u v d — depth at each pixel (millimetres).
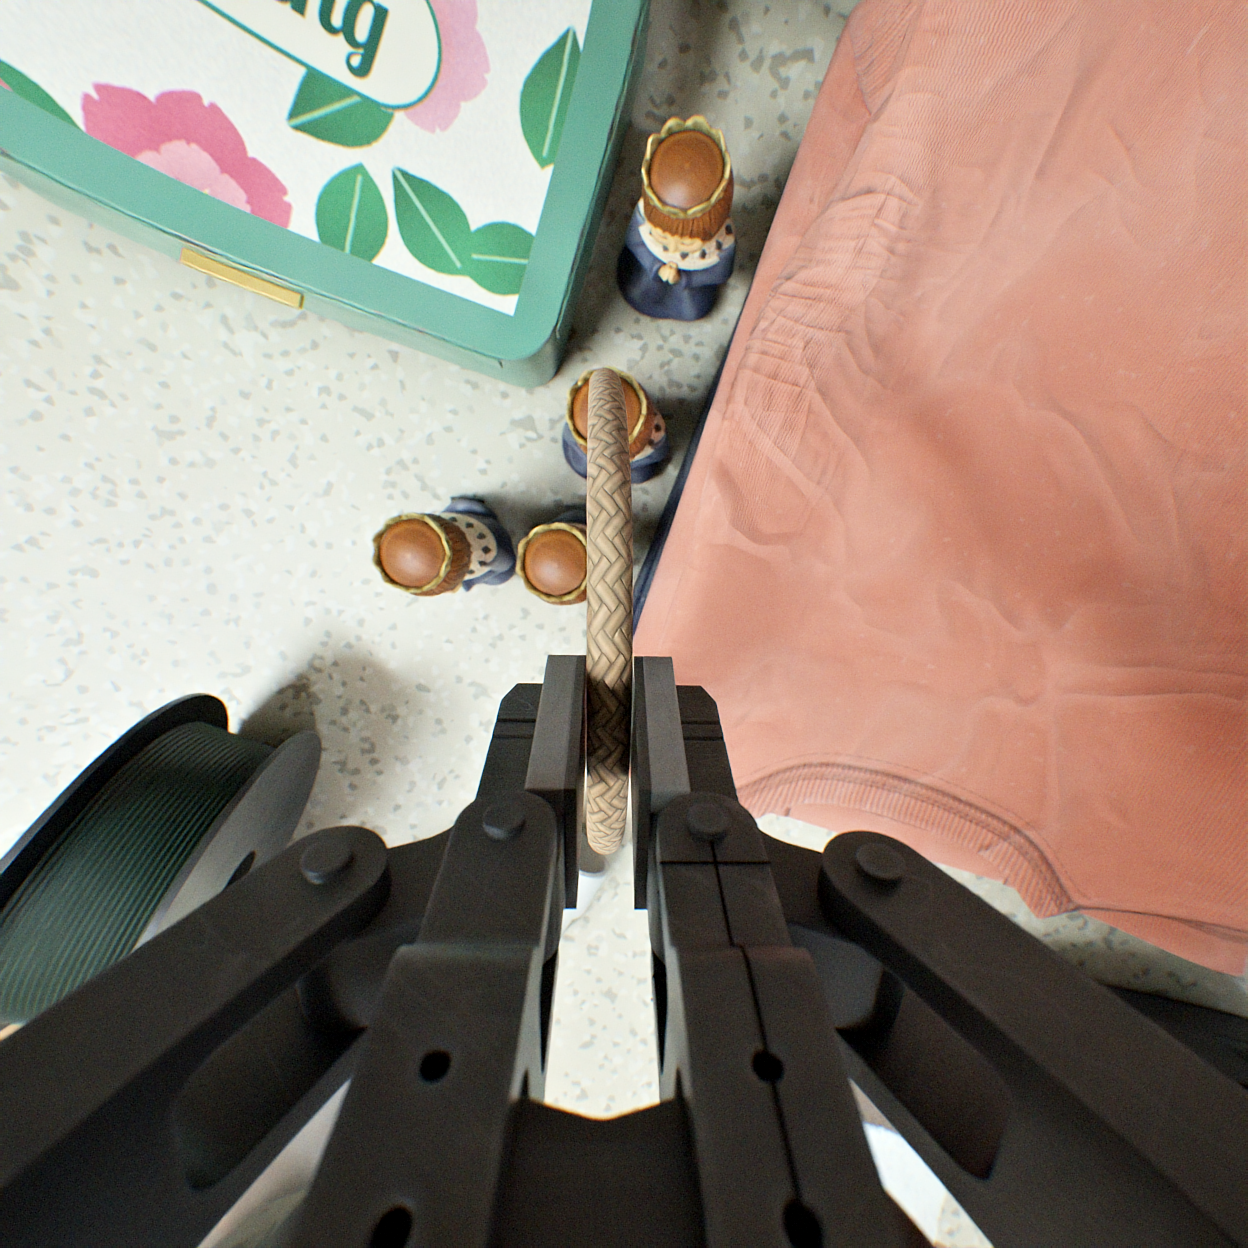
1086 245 287
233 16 273
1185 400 303
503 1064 56
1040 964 71
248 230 282
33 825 266
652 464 367
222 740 329
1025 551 314
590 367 375
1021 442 305
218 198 280
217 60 274
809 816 343
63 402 368
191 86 275
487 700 401
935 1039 84
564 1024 434
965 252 279
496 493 383
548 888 78
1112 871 336
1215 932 333
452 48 275
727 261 316
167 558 382
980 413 300
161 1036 64
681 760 97
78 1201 62
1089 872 339
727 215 280
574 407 279
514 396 375
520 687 119
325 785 404
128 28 273
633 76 320
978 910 76
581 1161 56
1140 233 286
